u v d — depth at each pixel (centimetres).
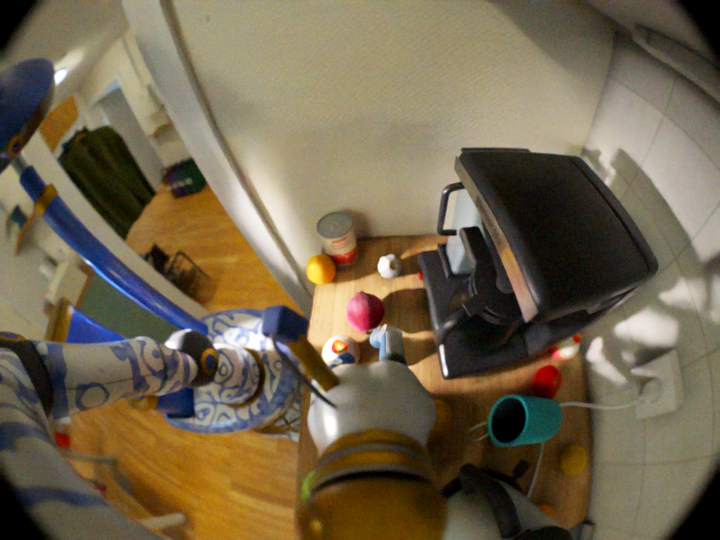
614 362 23.6
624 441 14.3
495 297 27.1
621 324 23.5
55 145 35.5
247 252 186.5
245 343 53.8
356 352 39.7
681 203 9.6
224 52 23.2
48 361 7.0
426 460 8.2
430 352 41.6
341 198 49.8
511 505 11.6
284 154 40.7
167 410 38.0
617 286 10.8
